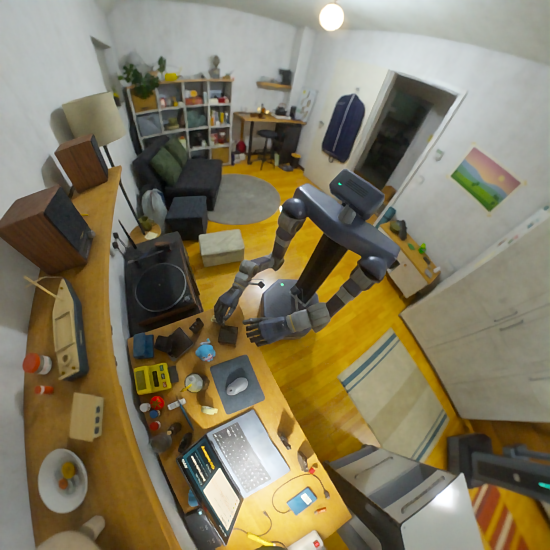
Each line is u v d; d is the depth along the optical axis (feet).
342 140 7.061
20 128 0.814
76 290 1.061
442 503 1.115
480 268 3.126
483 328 3.230
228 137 8.788
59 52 1.133
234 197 8.297
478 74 2.207
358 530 1.342
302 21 4.535
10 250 0.772
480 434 3.180
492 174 3.067
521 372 2.302
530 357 2.134
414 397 4.425
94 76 2.323
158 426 1.728
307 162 9.887
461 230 4.480
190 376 1.856
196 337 2.570
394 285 6.886
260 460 1.742
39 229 0.760
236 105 8.158
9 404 0.480
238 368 2.420
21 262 0.868
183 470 1.154
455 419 3.968
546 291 1.821
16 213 0.662
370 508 1.572
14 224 0.631
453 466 2.866
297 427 2.067
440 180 4.576
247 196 8.454
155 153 5.776
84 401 0.646
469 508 1.011
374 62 4.344
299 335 4.675
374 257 2.096
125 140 5.005
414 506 1.228
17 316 0.740
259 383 2.354
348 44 4.633
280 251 3.173
